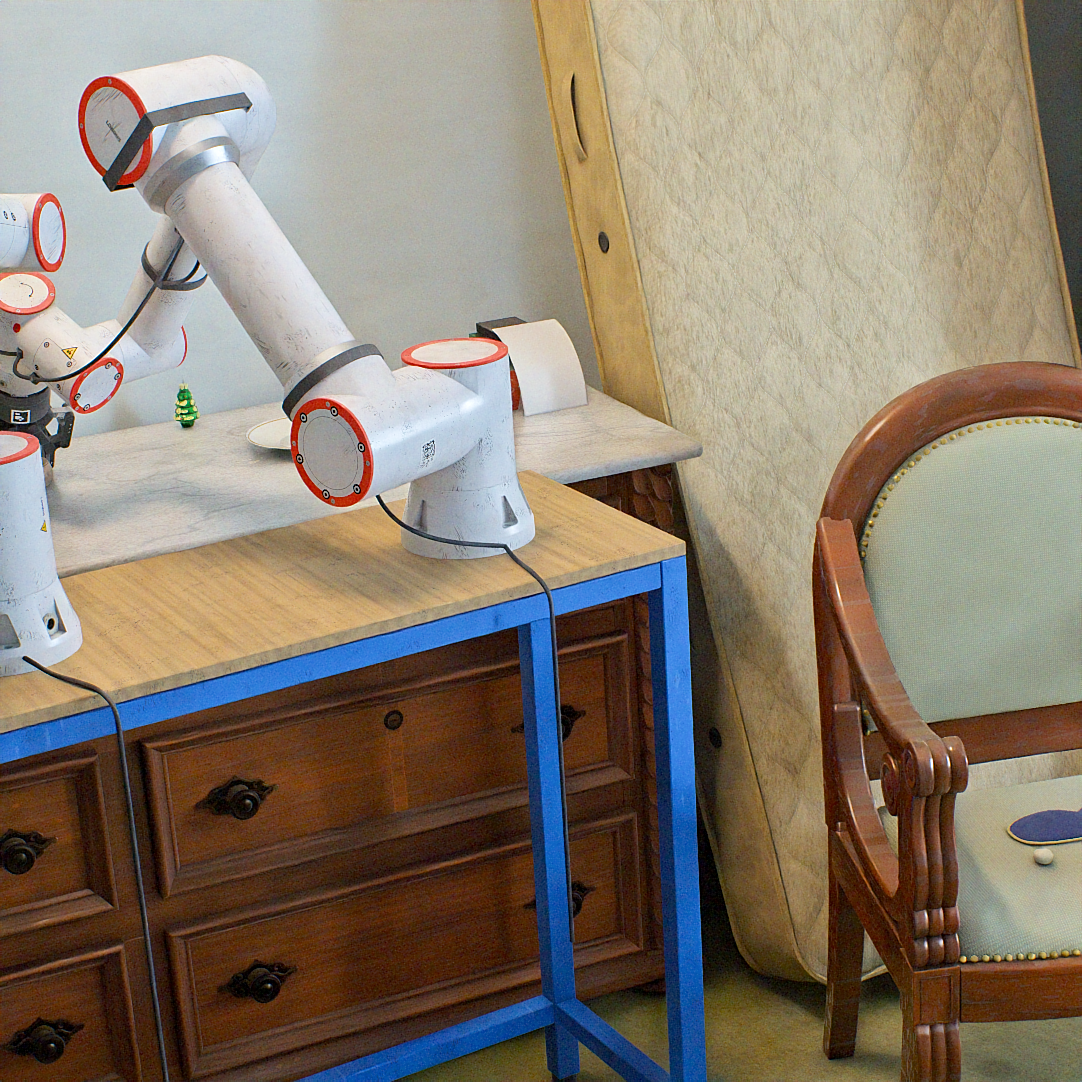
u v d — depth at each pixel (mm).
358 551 2577
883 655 2726
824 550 2831
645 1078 2842
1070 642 2914
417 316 3388
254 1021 3016
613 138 3107
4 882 2815
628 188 3119
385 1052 2930
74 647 2339
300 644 2335
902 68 3277
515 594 2451
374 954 3064
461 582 2465
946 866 2542
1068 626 2910
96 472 3042
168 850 2885
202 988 2970
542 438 3066
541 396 3173
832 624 2867
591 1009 3259
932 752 2481
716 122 3157
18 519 2269
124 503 2910
